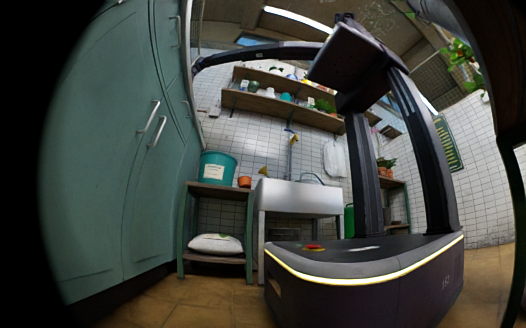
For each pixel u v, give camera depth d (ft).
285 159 4.258
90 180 0.282
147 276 1.023
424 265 0.556
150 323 0.450
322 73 2.159
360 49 1.662
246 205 3.362
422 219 4.142
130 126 0.649
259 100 3.743
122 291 0.474
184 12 0.517
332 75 2.191
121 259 0.550
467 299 0.779
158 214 1.362
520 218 0.276
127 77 0.398
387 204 5.404
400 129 8.216
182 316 0.786
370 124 6.410
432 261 0.596
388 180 4.508
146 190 1.073
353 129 2.515
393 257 0.548
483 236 2.221
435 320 0.517
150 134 1.011
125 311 0.348
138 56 0.393
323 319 0.456
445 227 1.028
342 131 5.229
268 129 4.264
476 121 2.534
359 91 2.253
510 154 0.355
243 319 1.082
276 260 0.945
